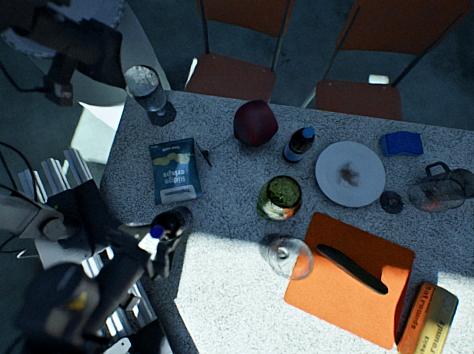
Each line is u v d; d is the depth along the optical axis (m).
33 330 0.213
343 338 0.535
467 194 0.541
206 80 1.035
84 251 0.539
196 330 0.540
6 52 1.615
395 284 0.559
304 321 0.544
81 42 0.348
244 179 0.627
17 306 1.225
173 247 0.416
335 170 0.625
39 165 1.414
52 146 1.444
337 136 0.657
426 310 0.503
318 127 0.664
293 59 1.591
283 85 1.542
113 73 0.444
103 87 0.888
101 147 1.441
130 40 0.842
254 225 0.598
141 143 0.654
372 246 0.581
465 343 0.531
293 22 1.668
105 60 0.389
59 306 0.223
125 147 0.651
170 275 0.569
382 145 0.646
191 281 0.566
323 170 0.622
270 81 1.028
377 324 0.539
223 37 1.638
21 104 1.516
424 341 0.479
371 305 0.548
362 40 0.829
